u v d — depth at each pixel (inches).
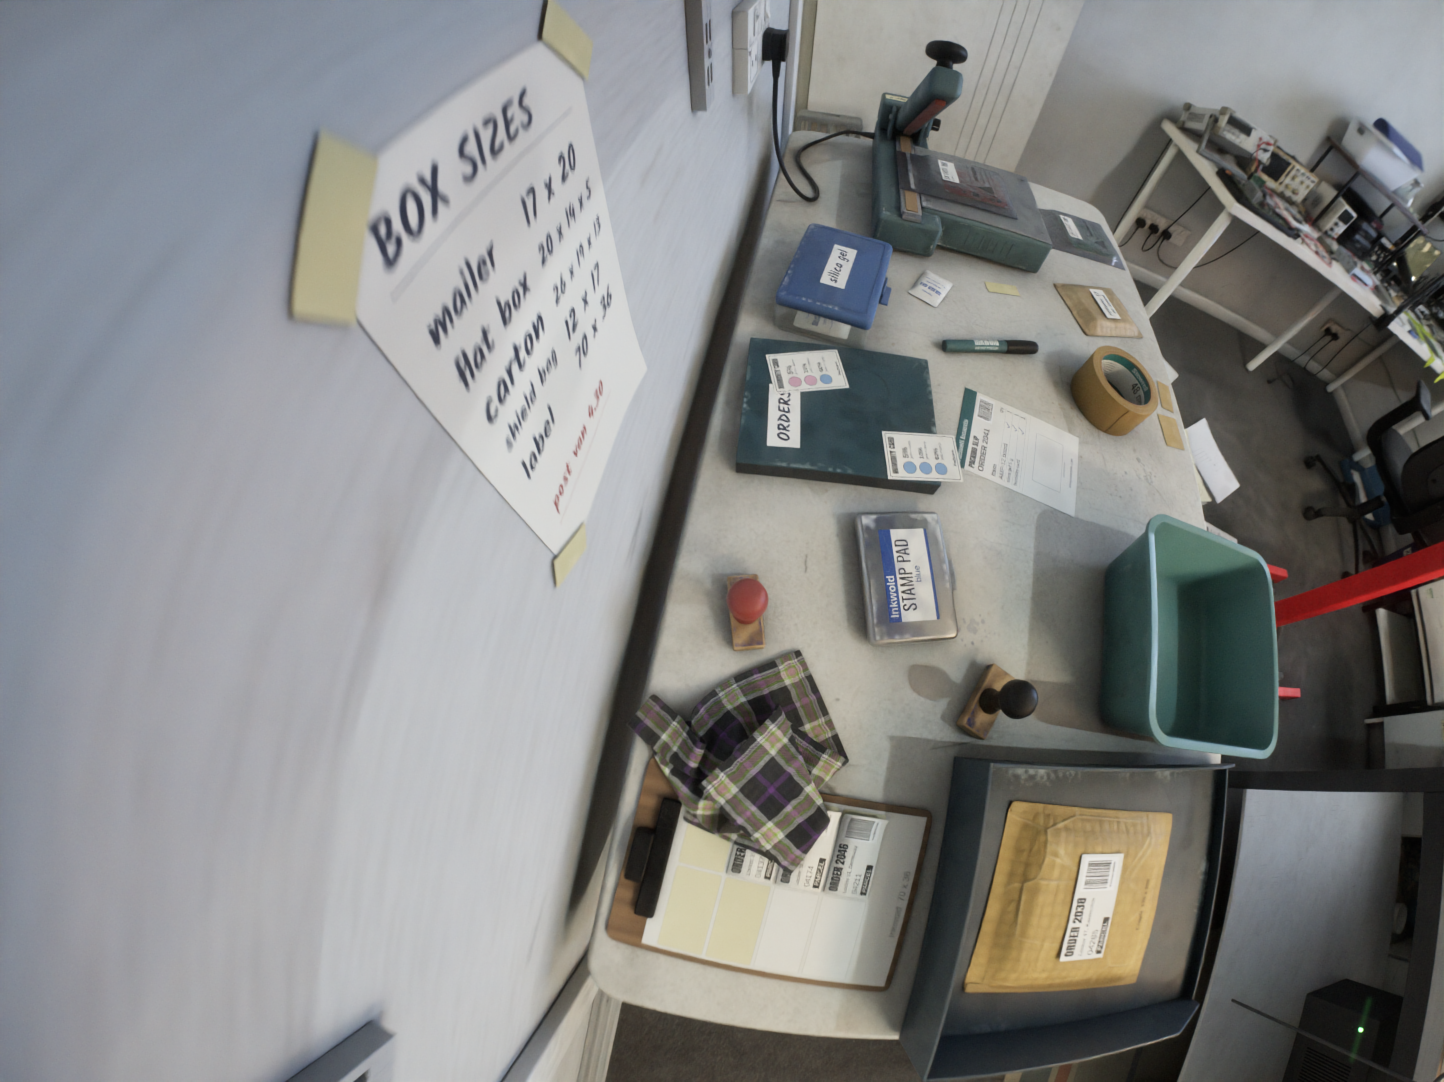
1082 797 12.60
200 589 2.43
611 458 11.63
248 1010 2.18
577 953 15.05
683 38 8.64
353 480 3.97
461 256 4.62
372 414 4.05
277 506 3.11
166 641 2.14
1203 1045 18.71
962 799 12.20
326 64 2.09
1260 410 54.03
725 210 18.38
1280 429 52.79
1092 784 12.72
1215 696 12.99
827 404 17.27
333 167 2.60
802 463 16.42
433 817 5.88
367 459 4.11
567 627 10.65
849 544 16.25
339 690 4.05
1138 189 49.45
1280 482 49.13
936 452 16.50
